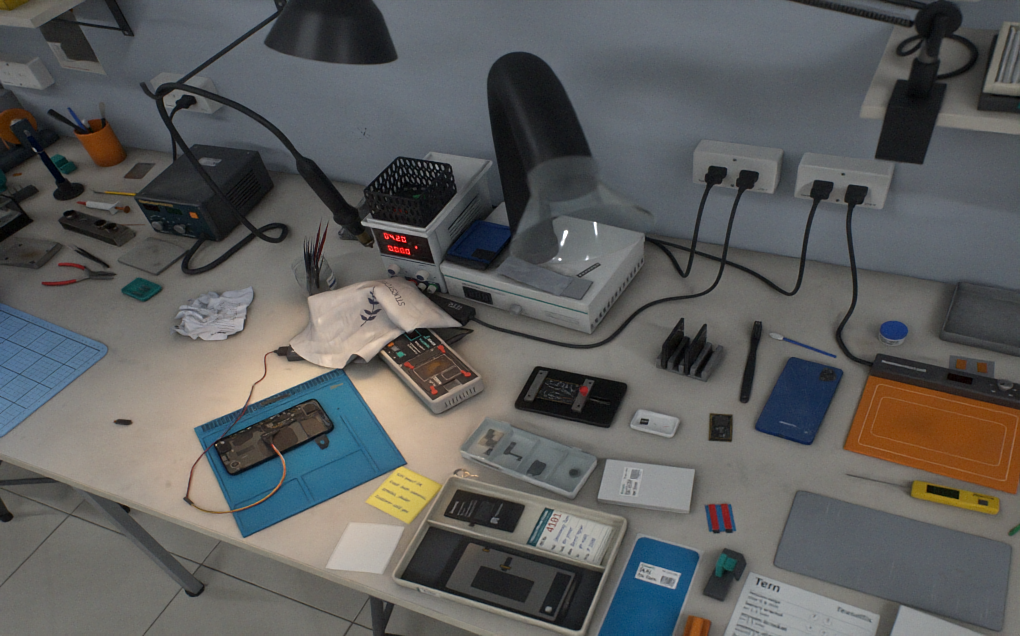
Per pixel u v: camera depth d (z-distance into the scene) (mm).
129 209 1763
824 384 1224
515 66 925
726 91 1245
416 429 1259
